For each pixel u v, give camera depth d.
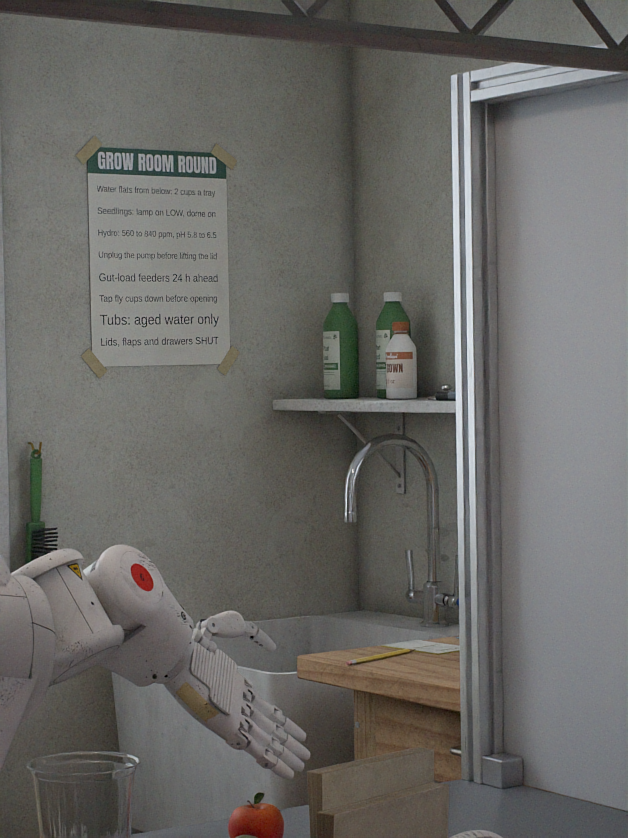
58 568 1.726
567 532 2.435
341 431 3.951
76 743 3.616
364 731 3.073
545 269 2.453
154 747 3.463
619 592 2.361
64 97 3.581
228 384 3.795
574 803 2.410
